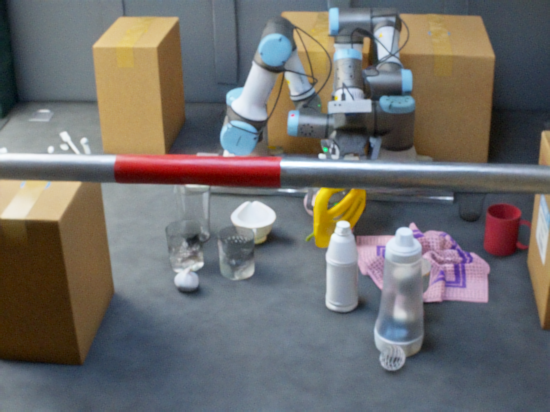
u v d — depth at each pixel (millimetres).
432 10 2845
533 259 2089
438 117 2533
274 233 2324
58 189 1822
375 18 2346
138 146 2698
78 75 3061
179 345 1933
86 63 3038
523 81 2923
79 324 1853
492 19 2838
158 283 2138
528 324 1965
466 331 1951
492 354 1880
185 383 1825
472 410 1732
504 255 2205
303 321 1999
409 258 1787
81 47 3013
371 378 1827
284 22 2309
